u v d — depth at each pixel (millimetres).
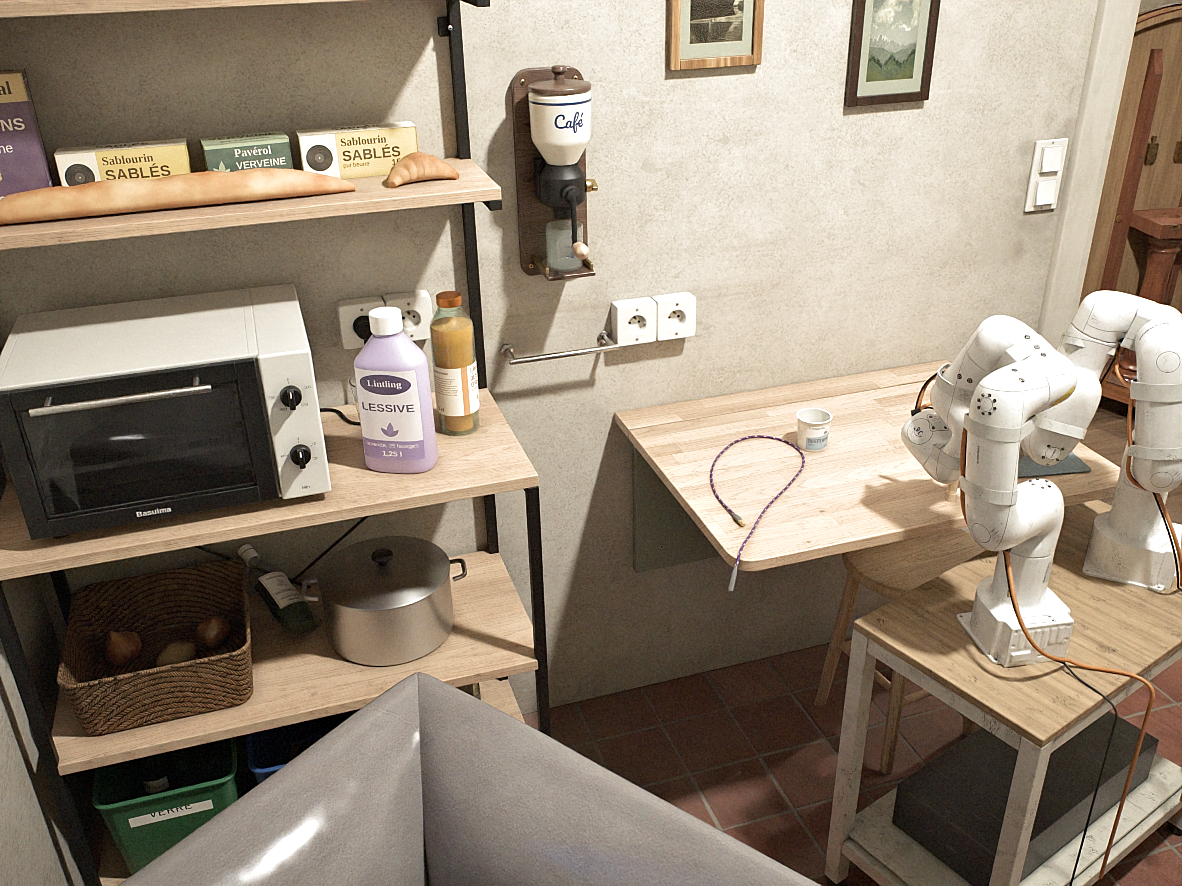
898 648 1712
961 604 1813
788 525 1815
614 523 2348
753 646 2645
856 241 2223
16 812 1632
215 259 1839
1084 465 1973
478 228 1959
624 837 1277
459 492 1727
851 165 2141
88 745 1759
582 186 1868
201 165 1766
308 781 1351
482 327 2013
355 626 1886
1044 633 1644
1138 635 1729
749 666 2646
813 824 2197
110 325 1680
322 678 1898
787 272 2204
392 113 1824
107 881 1932
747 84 1999
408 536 2069
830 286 2252
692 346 2211
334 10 1726
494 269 2004
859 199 2181
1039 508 1571
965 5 2066
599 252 2055
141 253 1797
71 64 1645
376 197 1640
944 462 1689
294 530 2113
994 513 1529
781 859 2120
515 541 2288
